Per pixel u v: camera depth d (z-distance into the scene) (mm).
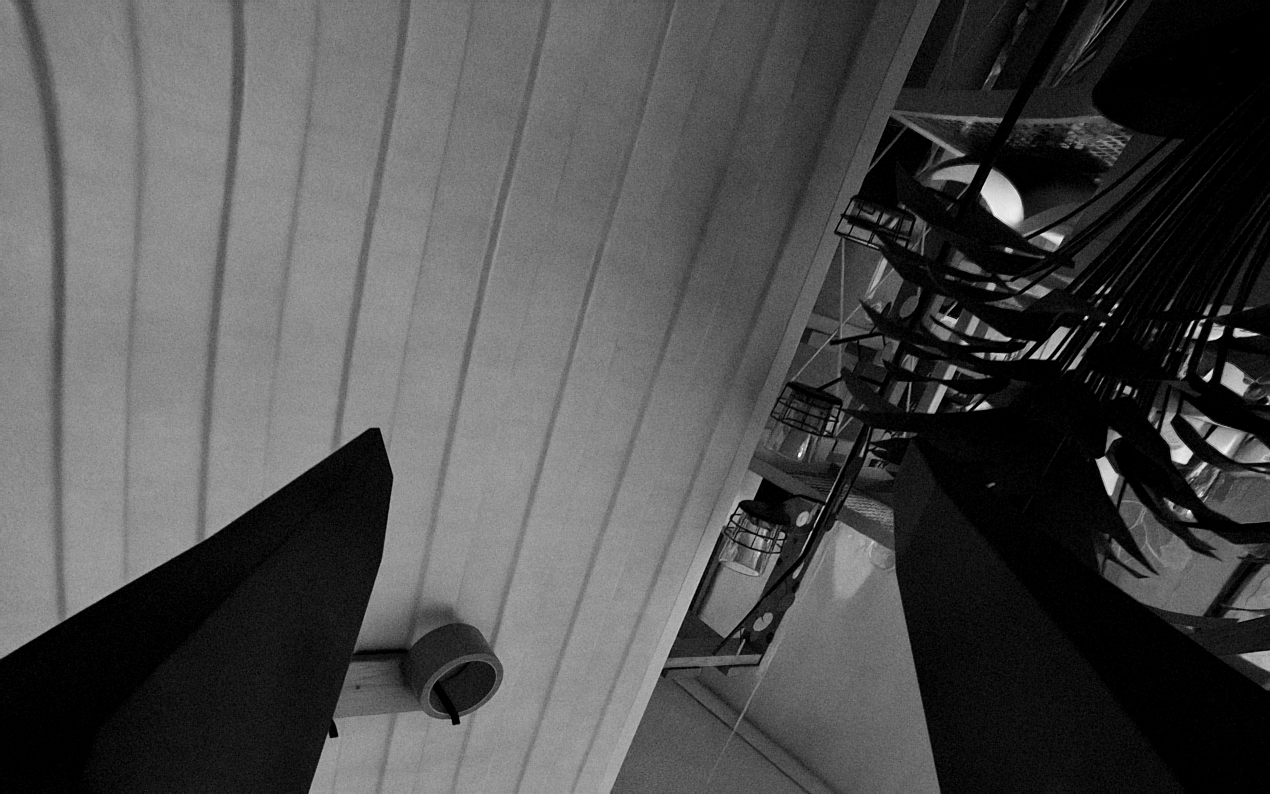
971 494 109
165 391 637
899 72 772
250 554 104
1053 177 812
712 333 866
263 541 106
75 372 590
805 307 897
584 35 616
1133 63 528
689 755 3918
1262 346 638
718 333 870
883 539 936
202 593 97
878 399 747
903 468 127
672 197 746
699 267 801
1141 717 76
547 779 1200
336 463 123
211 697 98
